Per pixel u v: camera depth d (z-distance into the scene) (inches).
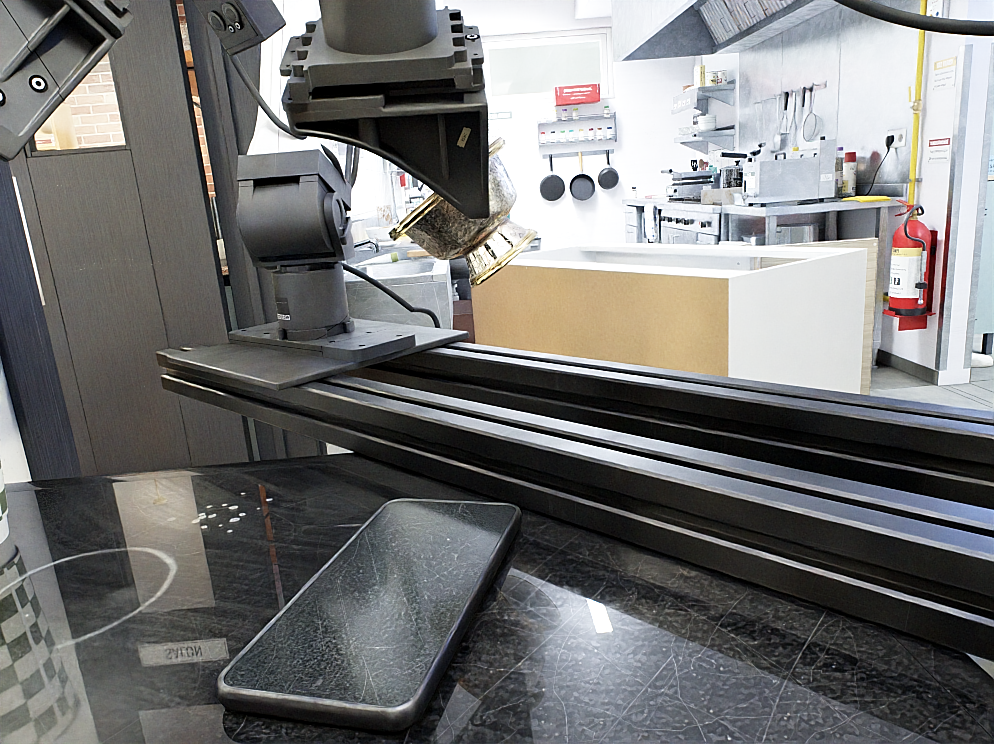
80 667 11.40
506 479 15.84
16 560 15.21
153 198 67.03
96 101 225.03
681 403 18.08
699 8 209.14
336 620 11.40
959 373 135.22
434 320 30.21
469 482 16.74
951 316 132.41
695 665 10.32
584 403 20.61
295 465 19.43
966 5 119.72
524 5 245.91
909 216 127.49
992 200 144.96
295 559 14.31
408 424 17.86
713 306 56.39
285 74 13.95
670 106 256.31
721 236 163.96
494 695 10.04
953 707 9.16
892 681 9.70
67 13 14.20
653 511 13.58
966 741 8.62
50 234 67.48
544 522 15.03
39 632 12.47
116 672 11.21
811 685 9.74
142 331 70.04
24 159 65.78
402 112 14.16
